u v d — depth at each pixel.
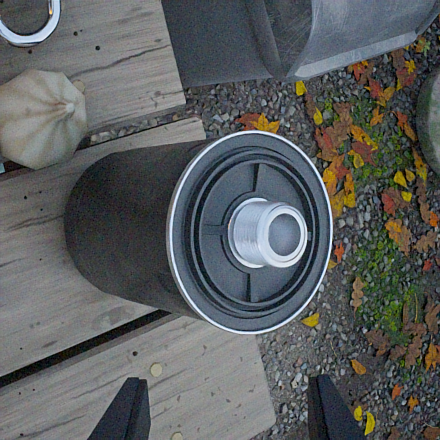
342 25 0.947
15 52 0.347
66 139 0.331
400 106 1.675
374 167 1.624
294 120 1.498
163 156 0.296
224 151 0.274
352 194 1.582
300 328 1.518
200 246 0.265
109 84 0.376
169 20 1.188
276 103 1.469
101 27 0.372
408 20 1.055
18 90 0.321
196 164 0.267
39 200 0.357
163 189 0.274
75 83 0.365
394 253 1.672
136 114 0.385
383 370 1.665
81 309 0.370
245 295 0.282
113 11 0.376
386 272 1.657
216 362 0.418
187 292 0.266
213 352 0.416
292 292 0.292
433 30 1.741
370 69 1.609
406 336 1.704
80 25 0.366
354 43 1.017
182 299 0.273
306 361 1.531
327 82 1.546
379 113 1.625
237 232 0.272
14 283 0.350
